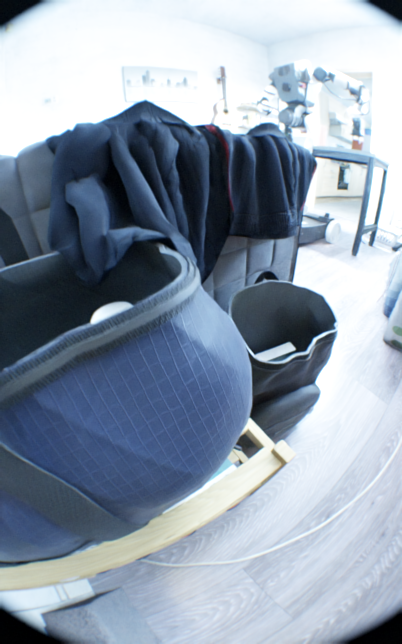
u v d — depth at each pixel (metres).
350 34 0.780
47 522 0.062
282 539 0.317
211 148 0.276
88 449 0.075
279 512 0.372
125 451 0.083
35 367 0.066
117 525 0.082
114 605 0.158
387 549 0.216
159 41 1.166
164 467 0.091
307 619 0.137
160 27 1.033
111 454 0.080
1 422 0.058
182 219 0.298
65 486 0.066
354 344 0.765
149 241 0.155
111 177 0.222
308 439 0.511
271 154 0.324
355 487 0.377
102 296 0.258
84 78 1.131
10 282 0.148
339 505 0.352
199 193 0.296
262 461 0.213
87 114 1.396
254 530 0.345
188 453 0.098
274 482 0.434
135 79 1.366
